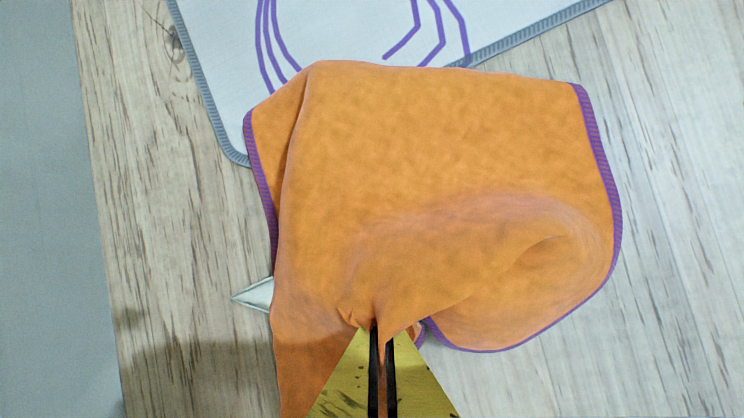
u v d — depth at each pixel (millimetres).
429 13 134
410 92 116
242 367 135
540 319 111
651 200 119
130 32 154
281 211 114
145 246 145
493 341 113
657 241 118
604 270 112
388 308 92
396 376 82
